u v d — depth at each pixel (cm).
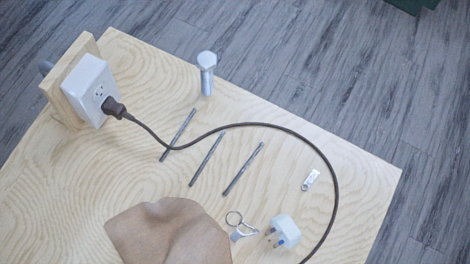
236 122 67.3
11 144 154.2
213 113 67.8
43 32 177.9
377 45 180.7
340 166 64.7
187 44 176.4
